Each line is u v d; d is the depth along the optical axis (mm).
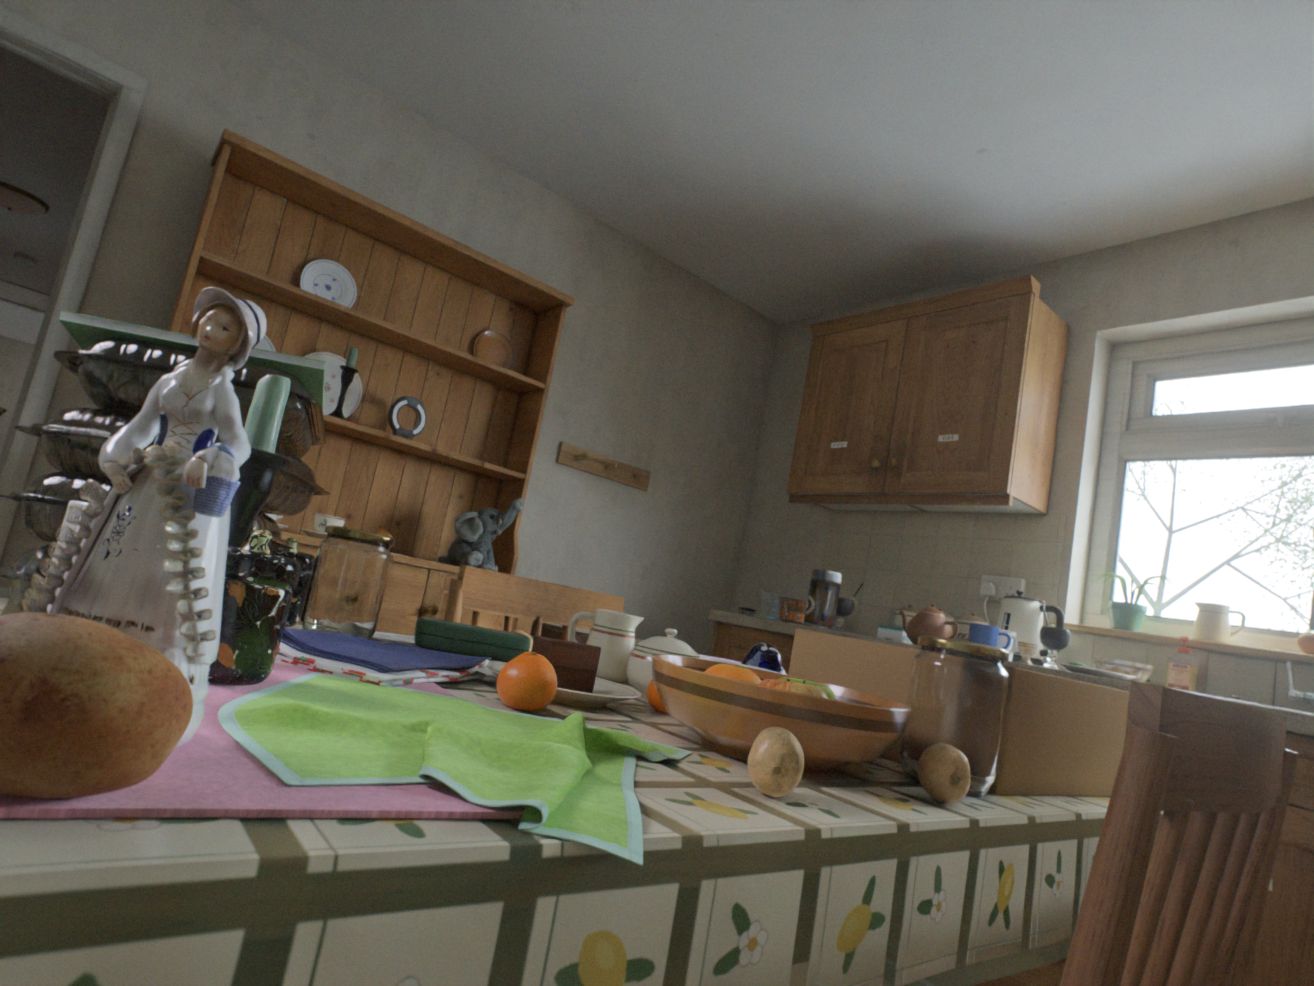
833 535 3257
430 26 2192
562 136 2603
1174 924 518
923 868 530
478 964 313
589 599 1477
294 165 2156
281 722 428
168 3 2171
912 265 3003
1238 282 2285
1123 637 2276
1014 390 2433
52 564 343
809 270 3214
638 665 953
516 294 2764
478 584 1312
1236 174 2157
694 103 2303
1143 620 2315
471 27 2164
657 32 2046
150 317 2152
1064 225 2545
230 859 259
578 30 2095
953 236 2742
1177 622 2328
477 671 833
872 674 861
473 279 2700
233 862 259
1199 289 2363
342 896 286
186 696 290
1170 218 2402
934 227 2709
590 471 3103
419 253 2562
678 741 681
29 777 252
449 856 308
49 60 2039
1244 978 667
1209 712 499
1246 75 1825
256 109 2315
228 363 381
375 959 286
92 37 2063
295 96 2384
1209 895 558
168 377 371
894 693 833
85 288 2049
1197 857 517
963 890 567
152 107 2149
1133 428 2561
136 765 271
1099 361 2597
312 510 2405
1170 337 2520
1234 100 1904
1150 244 2510
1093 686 841
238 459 362
